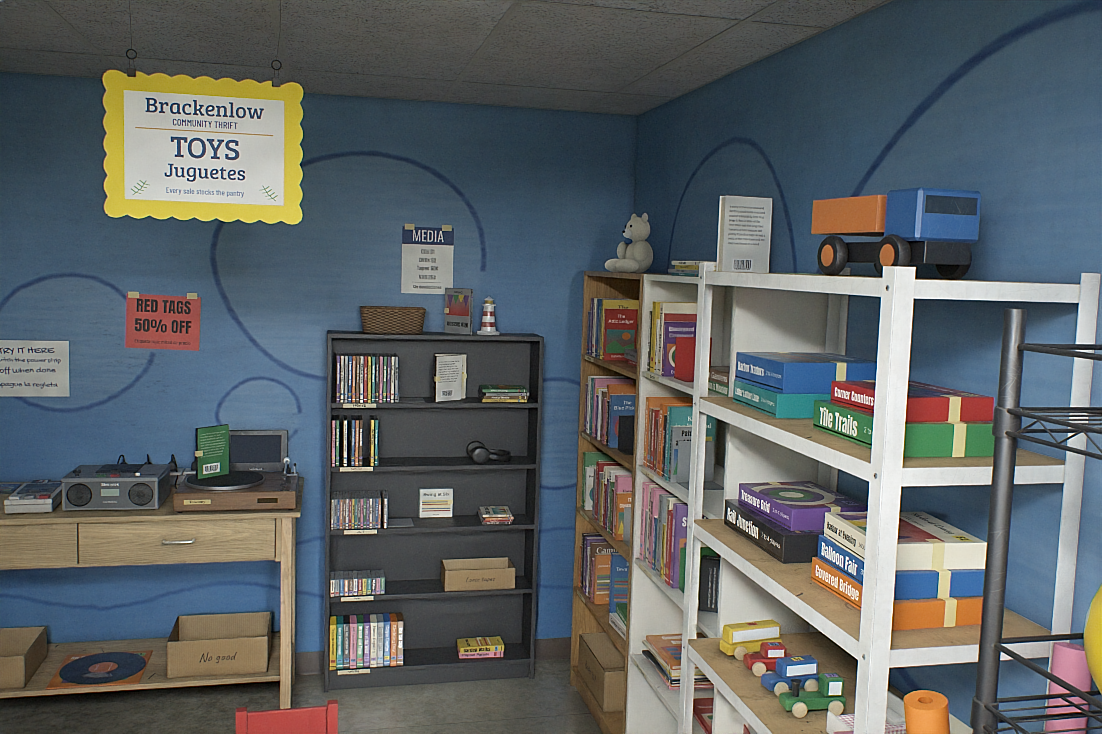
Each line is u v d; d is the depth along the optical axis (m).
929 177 2.254
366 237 4.170
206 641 3.759
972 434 1.829
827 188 2.712
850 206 2.037
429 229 4.225
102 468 3.679
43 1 2.687
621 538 3.696
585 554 4.112
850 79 2.598
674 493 3.029
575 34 2.882
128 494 3.566
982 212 2.071
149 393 4.038
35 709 3.890
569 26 2.788
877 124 2.469
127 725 3.784
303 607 4.267
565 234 4.361
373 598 4.133
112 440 4.024
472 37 2.968
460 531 4.383
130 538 3.535
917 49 2.304
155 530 3.552
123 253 3.962
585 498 4.132
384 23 2.825
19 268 3.882
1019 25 1.965
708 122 3.563
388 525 4.158
